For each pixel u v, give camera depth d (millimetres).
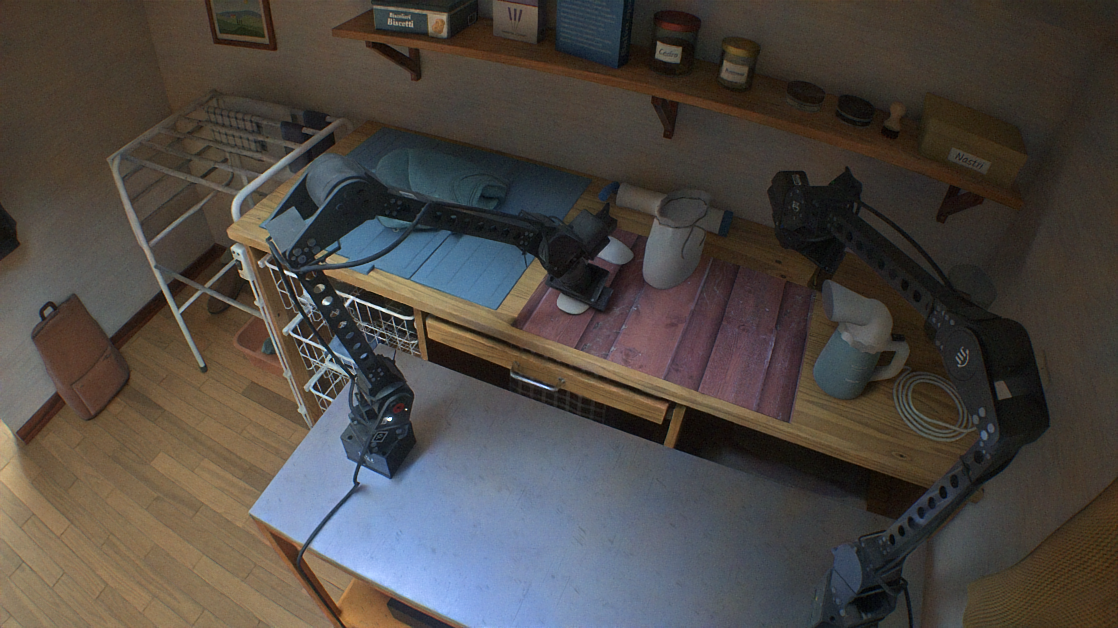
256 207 1444
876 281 1321
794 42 1152
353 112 1772
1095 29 811
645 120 1415
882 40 1066
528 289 1262
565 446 1132
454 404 1191
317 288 1622
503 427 1157
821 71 1165
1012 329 566
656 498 1060
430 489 1058
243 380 2165
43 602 1481
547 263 1022
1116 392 642
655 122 1407
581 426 1164
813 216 890
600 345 1159
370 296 1574
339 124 1655
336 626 1429
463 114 1618
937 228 1255
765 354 1154
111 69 1812
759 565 969
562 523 1022
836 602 831
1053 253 926
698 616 908
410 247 1337
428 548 980
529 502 1049
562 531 1012
